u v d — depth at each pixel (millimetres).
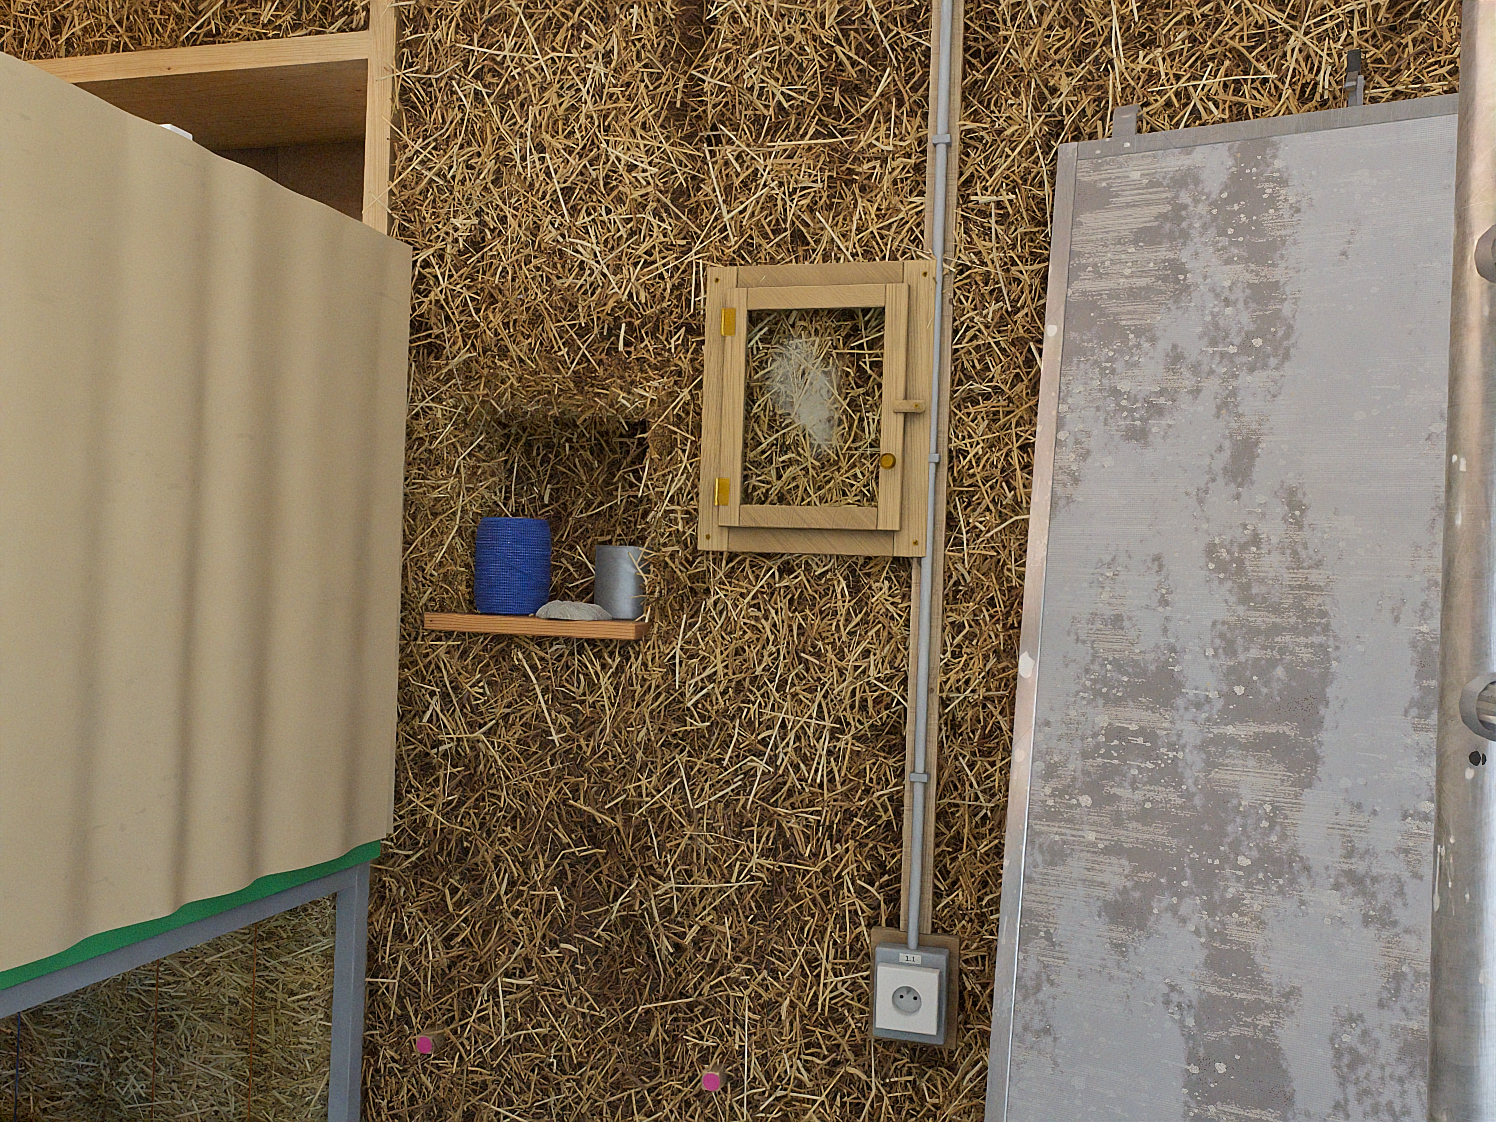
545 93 2001
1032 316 1804
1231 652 1489
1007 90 1841
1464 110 748
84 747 1312
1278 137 1570
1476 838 725
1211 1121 1414
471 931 2045
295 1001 2110
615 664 1957
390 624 1848
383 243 1798
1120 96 1754
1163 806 1494
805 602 1900
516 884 2023
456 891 2074
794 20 1930
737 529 1867
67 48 2324
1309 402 1499
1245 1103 1402
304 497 1643
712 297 1883
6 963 1222
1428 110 1496
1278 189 1559
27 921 1242
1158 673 1522
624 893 1976
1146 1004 1465
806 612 1891
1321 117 1550
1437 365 1444
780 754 1903
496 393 2043
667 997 1984
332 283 1681
